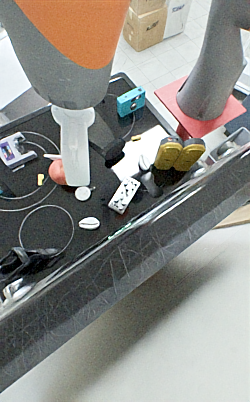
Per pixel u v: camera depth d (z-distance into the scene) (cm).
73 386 44.2
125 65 209.0
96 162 54.5
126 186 48.4
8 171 52.1
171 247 22.0
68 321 19.0
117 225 49.2
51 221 48.6
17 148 53.4
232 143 34.0
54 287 20.3
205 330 32.5
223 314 33.2
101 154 55.4
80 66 14.7
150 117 60.6
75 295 19.9
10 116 87.0
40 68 14.7
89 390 38.5
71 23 11.5
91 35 12.7
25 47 13.4
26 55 14.1
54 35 12.1
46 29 11.7
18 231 47.3
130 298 81.4
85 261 21.7
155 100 196.1
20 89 85.0
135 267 20.9
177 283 61.5
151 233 22.4
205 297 42.3
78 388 41.9
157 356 34.4
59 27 11.6
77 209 49.9
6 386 17.4
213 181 25.1
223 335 28.9
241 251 52.2
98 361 47.5
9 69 88.2
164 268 90.9
